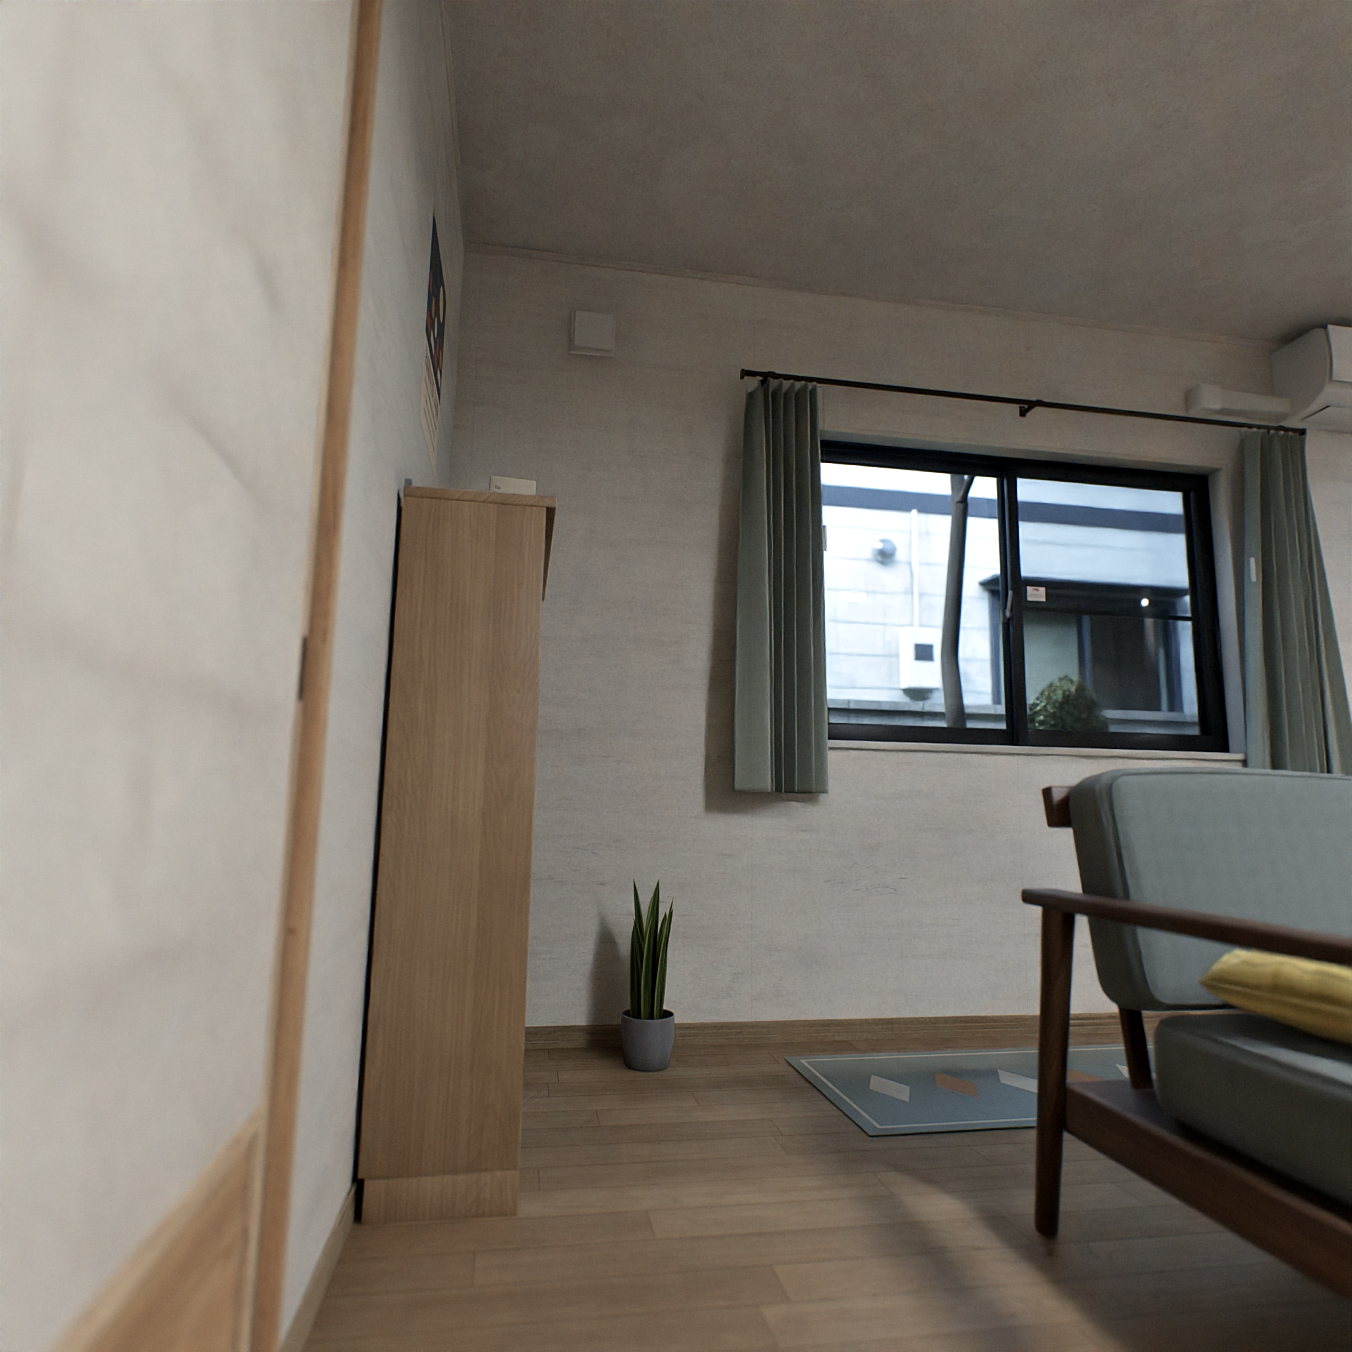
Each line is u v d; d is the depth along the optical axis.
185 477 0.676
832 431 2.911
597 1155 1.727
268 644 0.914
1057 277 2.902
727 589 2.771
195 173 0.670
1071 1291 1.270
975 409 3.023
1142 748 3.033
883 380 2.977
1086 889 1.457
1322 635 2.960
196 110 0.667
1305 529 3.006
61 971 0.522
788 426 2.764
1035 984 2.759
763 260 2.841
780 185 2.496
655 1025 2.275
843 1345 1.133
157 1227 0.684
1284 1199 1.007
